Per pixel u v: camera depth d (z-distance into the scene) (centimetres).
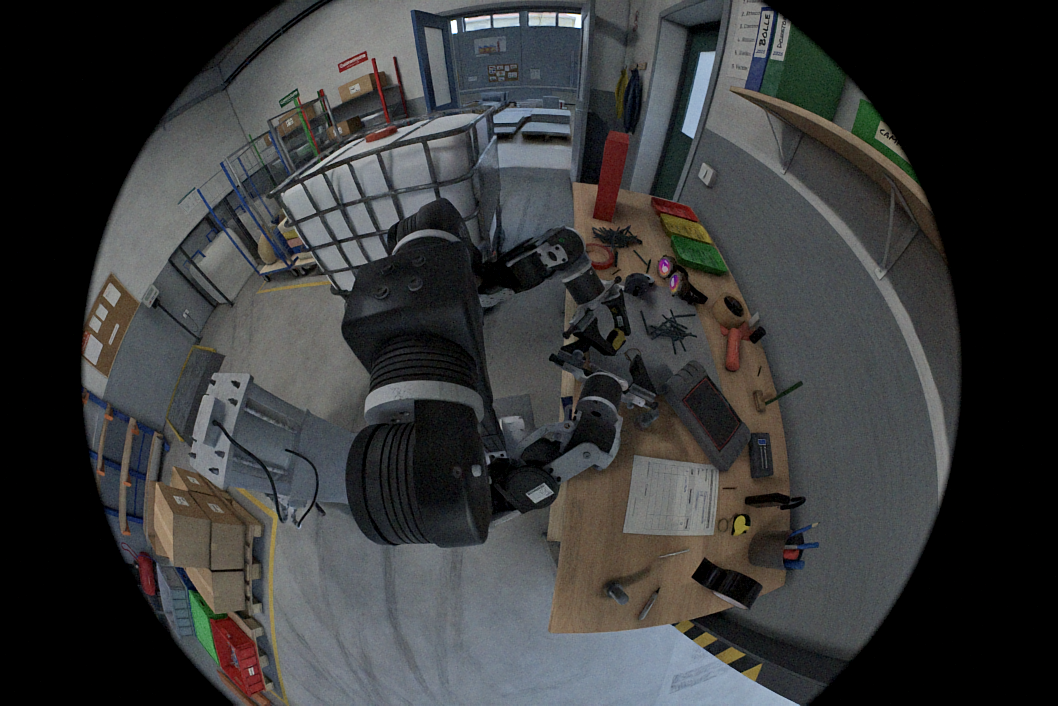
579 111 164.7
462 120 95.6
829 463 27.3
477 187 102.0
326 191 83.3
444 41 115.0
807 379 38.3
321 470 97.5
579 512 40.2
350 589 91.9
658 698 52.2
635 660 71.8
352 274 136.3
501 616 91.3
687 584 31.5
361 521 12.9
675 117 114.3
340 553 101.9
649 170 166.9
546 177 285.6
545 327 167.9
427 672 70.2
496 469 34.9
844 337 26.4
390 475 13.9
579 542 37.7
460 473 14.0
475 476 15.1
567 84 715.4
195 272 148.8
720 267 68.2
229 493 106.7
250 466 60.5
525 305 176.9
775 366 50.8
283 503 78.5
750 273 60.6
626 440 45.8
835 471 24.9
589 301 39.1
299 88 119.4
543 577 101.5
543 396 146.2
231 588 53.0
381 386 17.1
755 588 21.7
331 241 111.1
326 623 76.8
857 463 19.3
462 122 92.9
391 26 84.5
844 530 16.9
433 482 13.6
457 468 14.1
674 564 33.9
